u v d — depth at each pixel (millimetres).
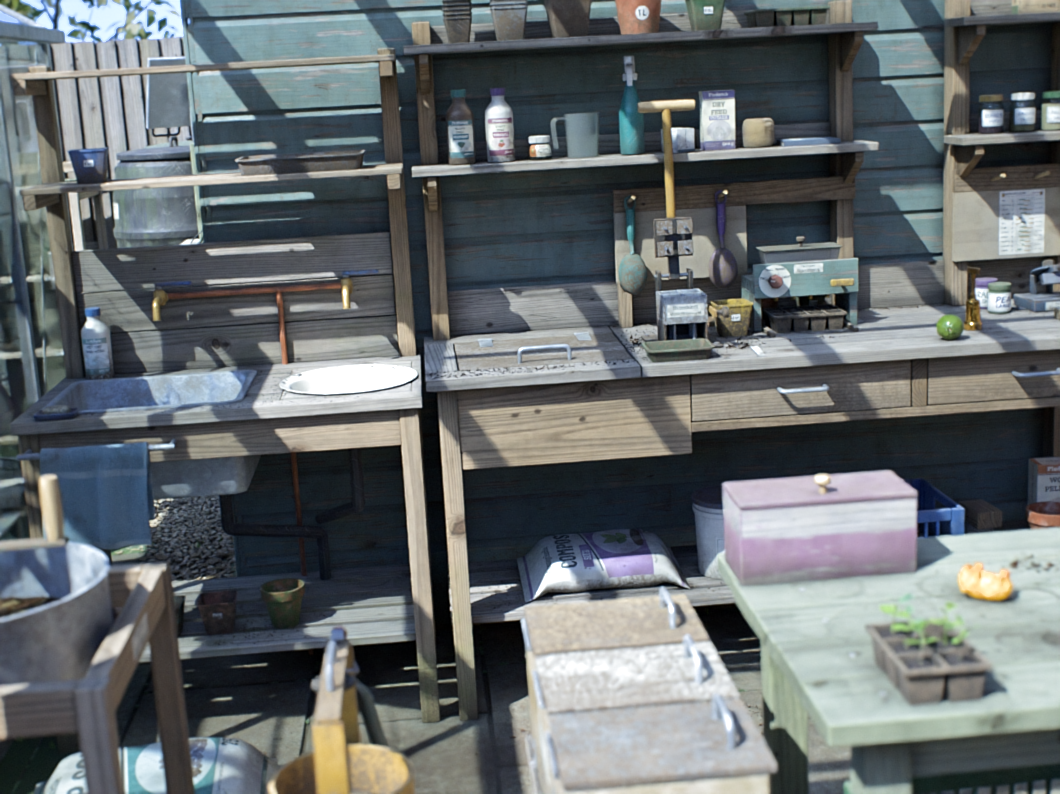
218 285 3836
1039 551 2288
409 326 3878
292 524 4046
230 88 3793
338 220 3885
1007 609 2056
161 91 5283
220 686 3868
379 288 3871
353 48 3797
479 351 3688
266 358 3885
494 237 3935
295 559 4071
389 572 3989
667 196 3655
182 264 3816
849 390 3486
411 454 3431
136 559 4974
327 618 3667
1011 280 4034
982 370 3503
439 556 4099
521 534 4105
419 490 3451
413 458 3434
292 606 3596
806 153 3718
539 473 4073
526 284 3965
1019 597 2099
